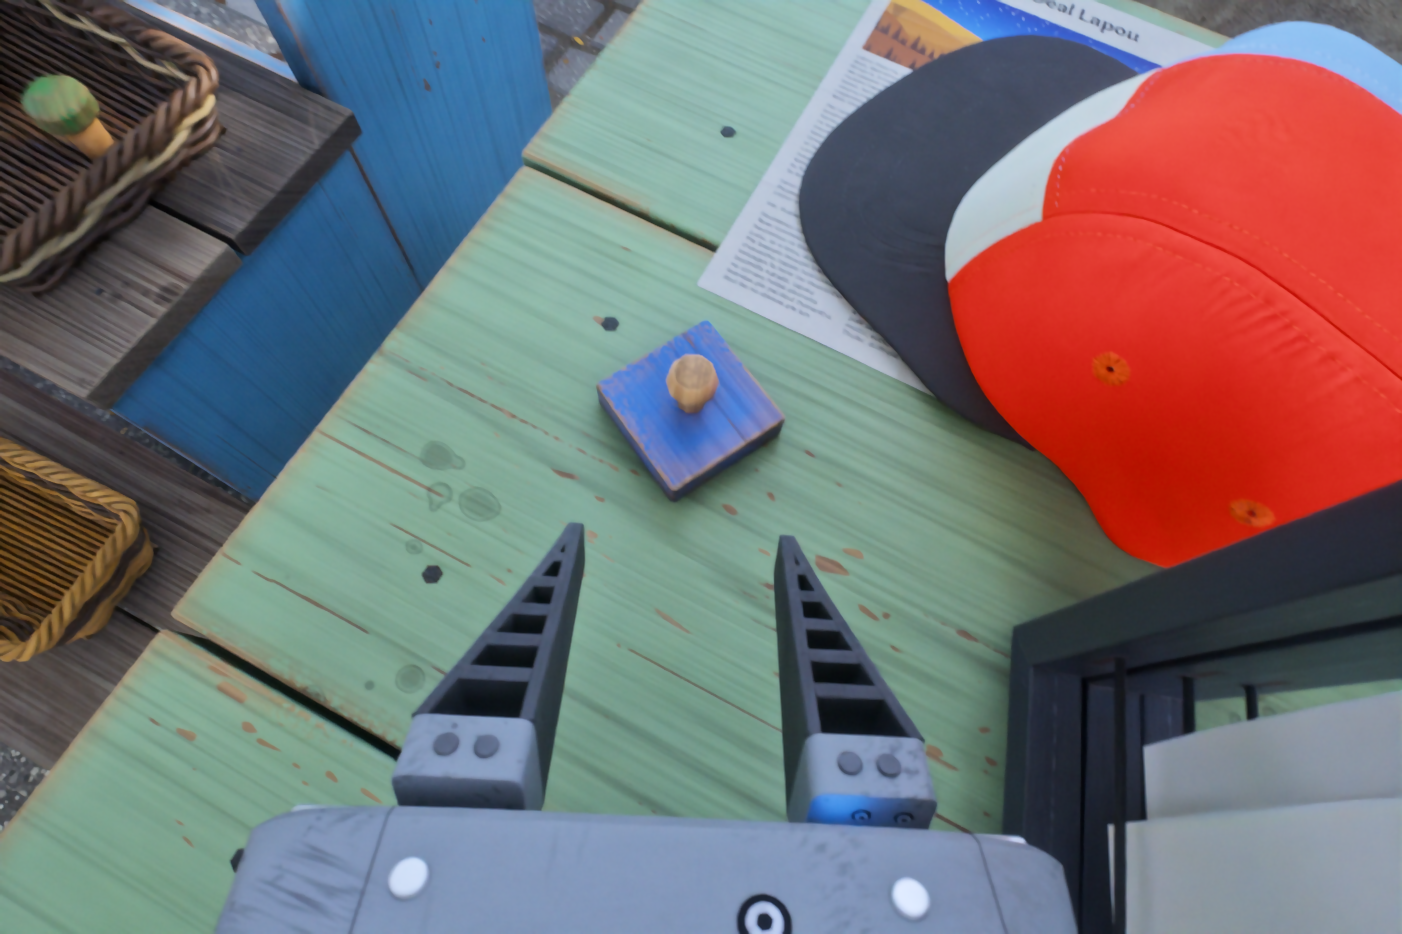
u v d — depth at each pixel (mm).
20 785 801
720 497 266
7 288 434
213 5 1214
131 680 234
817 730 144
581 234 303
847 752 140
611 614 249
